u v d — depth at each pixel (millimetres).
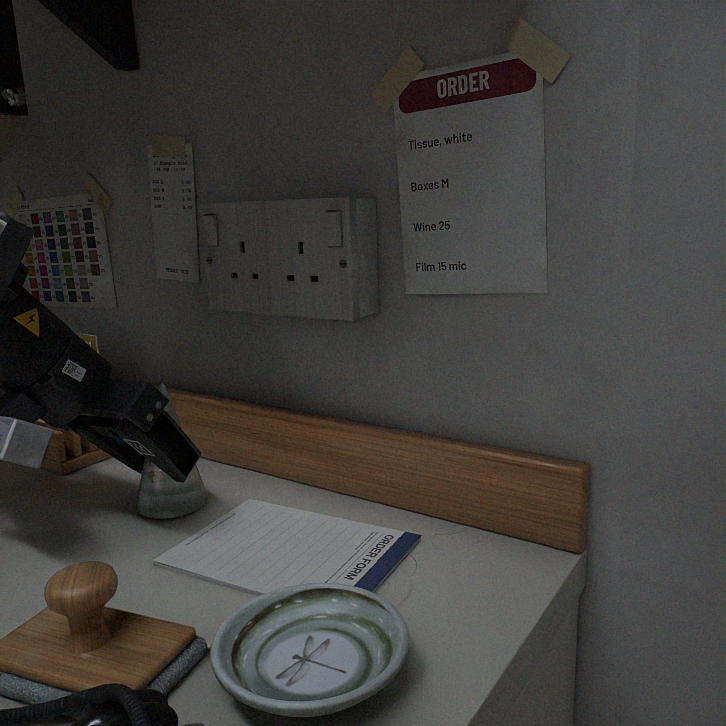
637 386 415
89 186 665
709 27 355
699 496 408
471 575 422
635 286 403
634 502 431
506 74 417
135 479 591
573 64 396
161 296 644
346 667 330
